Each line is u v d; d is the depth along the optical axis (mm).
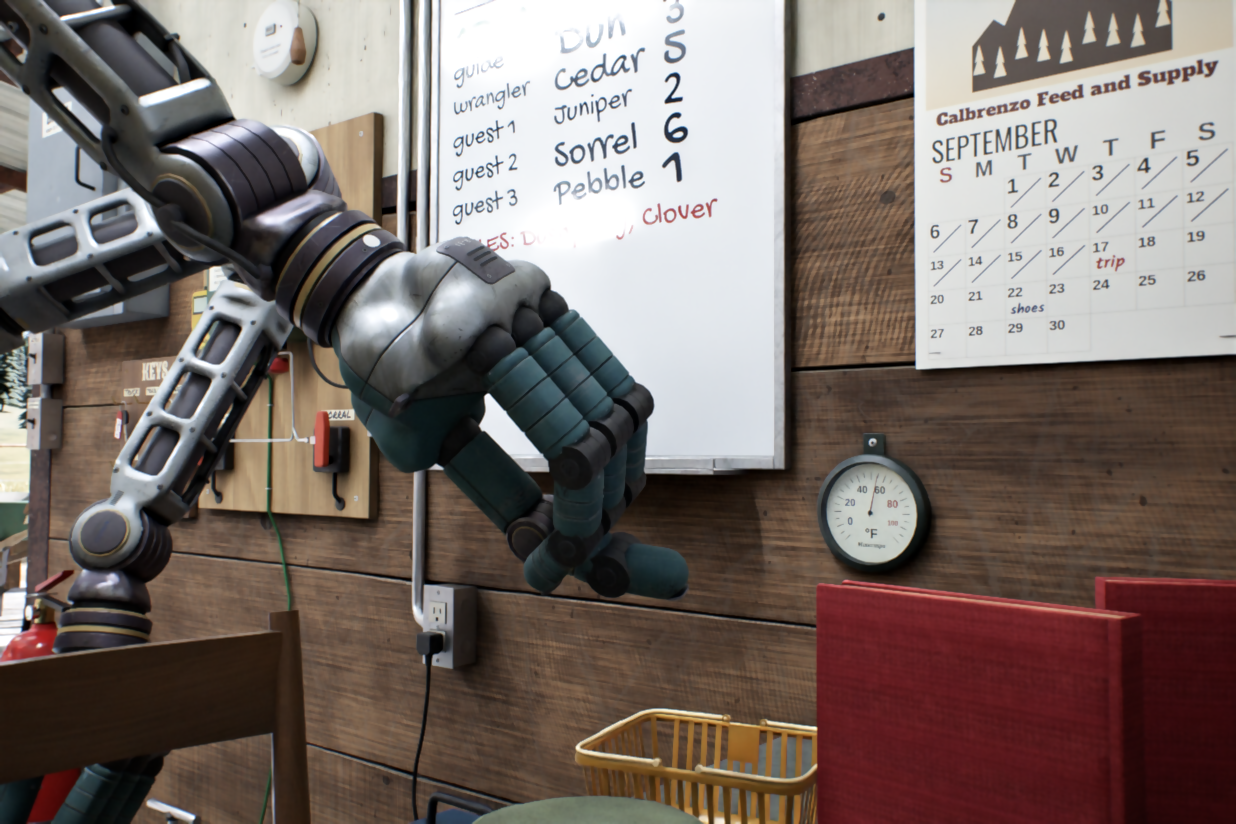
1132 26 986
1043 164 1031
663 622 1301
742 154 1239
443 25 1572
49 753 797
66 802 949
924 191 1105
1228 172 933
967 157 1078
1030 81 1042
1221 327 932
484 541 1500
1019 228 1043
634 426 663
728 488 1250
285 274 639
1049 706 573
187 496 1121
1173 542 956
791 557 1195
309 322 648
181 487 1111
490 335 598
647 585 659
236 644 894
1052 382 1025
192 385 1126
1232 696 695
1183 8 960
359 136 1676
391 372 611
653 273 1314
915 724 632
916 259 1107
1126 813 544
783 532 1202
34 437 2289
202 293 1880
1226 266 932
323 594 1724
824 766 679
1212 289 937
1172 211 959
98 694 823
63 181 2079
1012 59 1053
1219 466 936
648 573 656
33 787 994
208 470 1146
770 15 1222
